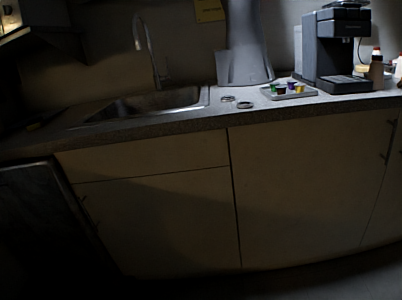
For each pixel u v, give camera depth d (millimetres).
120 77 1119
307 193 750
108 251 894
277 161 686
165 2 955
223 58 872
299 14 980
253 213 789
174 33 1025
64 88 1134
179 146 657
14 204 723
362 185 741
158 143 651
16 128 903
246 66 834
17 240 831
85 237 796
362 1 464
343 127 632
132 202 759
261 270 1068
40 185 676
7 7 572
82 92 1150
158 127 585
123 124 624
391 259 942
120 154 667
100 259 862
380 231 875
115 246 876
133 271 964
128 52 1061
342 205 784
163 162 682
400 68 714
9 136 788
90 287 987
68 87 1133
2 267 857
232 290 1001
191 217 794
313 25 615
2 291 805
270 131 637
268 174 708
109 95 1163
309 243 882
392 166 705
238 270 1065
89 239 803
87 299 1010
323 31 579
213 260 919
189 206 768
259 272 1068
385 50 1041
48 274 953
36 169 645
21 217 755
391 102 552
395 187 753
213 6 963
